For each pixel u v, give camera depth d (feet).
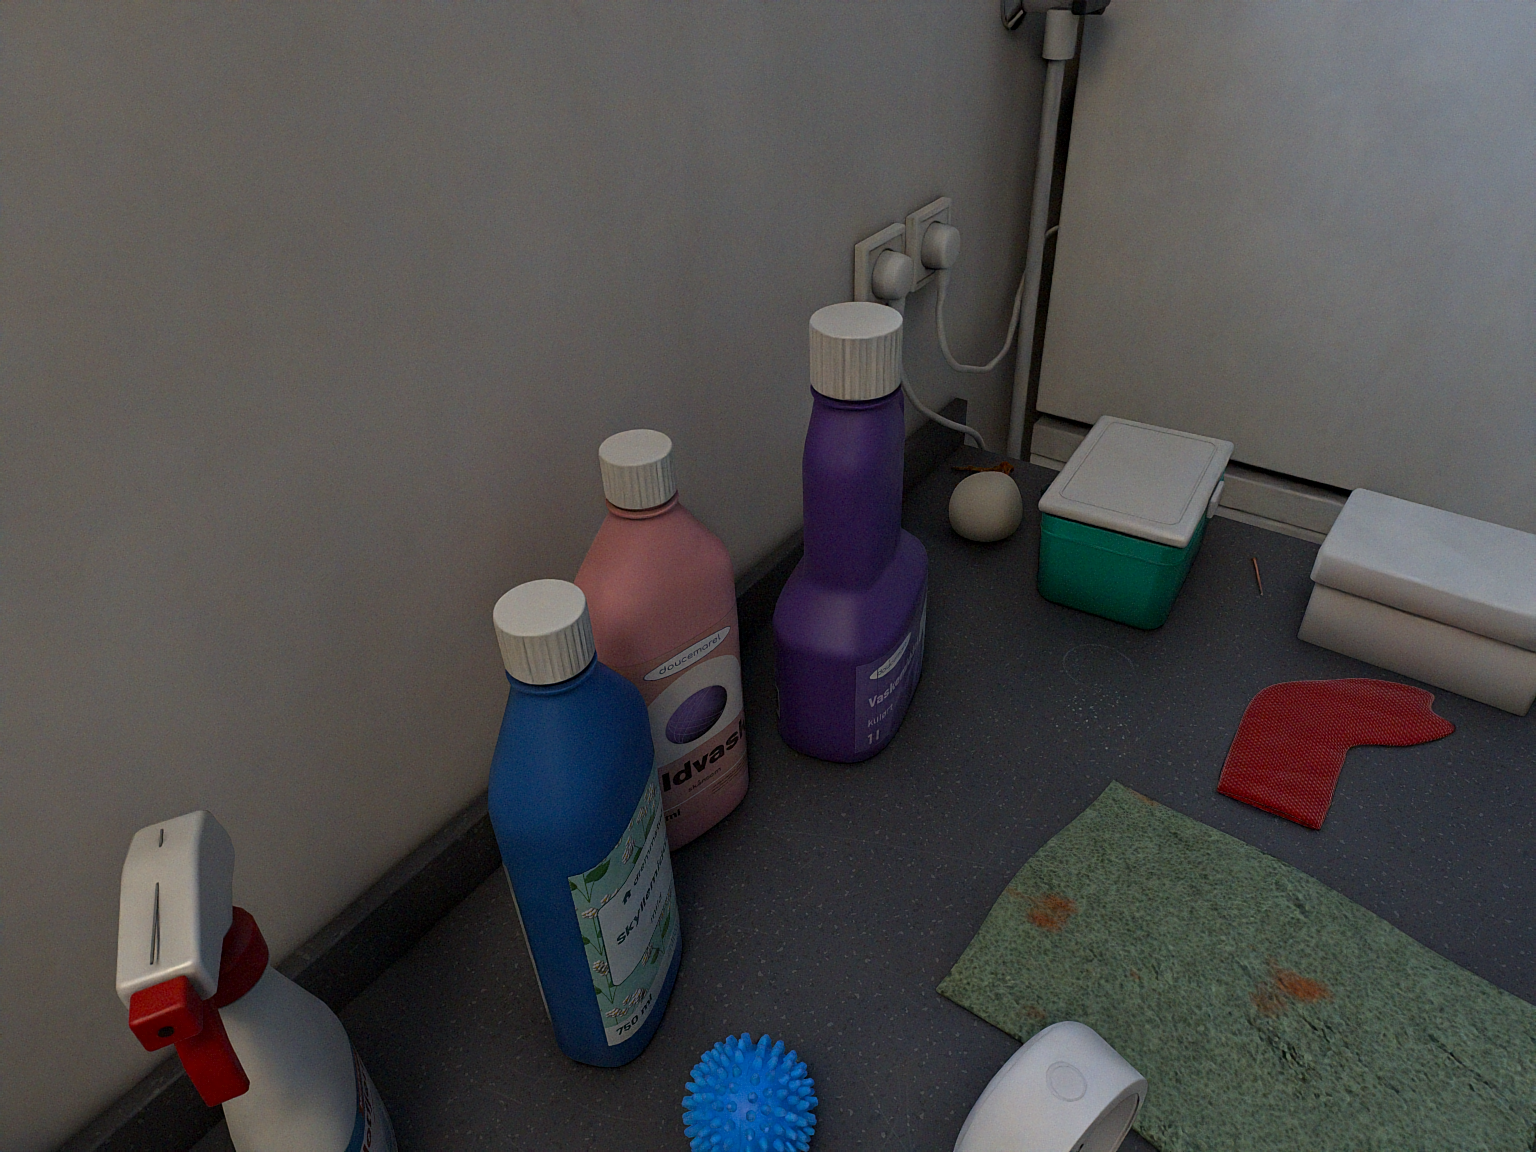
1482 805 2.126
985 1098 1.415
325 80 1.347
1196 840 2.069
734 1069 1.526
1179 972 1.841
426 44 1.449
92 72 1.133
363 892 1.875
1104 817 2.126
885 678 2.176
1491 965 1.834
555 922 1.499
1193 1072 1.693
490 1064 1.761
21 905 1.363
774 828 2.153
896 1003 1.821
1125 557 2.518
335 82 1.359
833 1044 1.765
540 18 1.591
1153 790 2.194
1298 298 2.948
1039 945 1.895
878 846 2.104
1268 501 3.300
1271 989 1.807
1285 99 2.724
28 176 1.115
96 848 1.424
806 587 2.153
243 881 1.647
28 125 1.100
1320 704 2.364
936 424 3.230
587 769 1.390
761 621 2.680
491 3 1.513
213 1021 1.116
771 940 1.935
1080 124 3.063
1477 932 1.888
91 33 1.121
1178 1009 1.784
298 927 1.773
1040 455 3.731
